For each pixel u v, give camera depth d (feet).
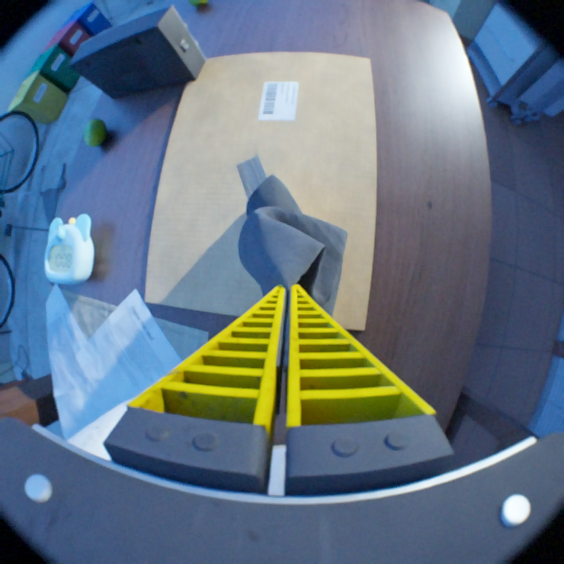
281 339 0.282
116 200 1.166
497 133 2.996
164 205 1.116
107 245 1.178
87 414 1.236
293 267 0.509
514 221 3.047
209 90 1.078
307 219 0.688
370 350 1.037
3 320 3.974
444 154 0.964
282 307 0.385
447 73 0.924
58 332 1.239
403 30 0.936
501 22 1.276
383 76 0.980
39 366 4.346
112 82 0.989
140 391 1.173
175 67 0.944
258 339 0.275
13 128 3.271
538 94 1.688
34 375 4.412
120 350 1.179
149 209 1.140
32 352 4.371
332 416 0.181
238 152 1.068
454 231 0.975
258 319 0.333
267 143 1.051
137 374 1.170
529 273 3.027
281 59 1.028
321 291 0.677
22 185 4.355
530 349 3.042
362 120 0.996
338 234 0.719
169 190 1.112
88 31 3.283
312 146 1.029
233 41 1.068
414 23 0.917
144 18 0.617
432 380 1.003
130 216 1.155
